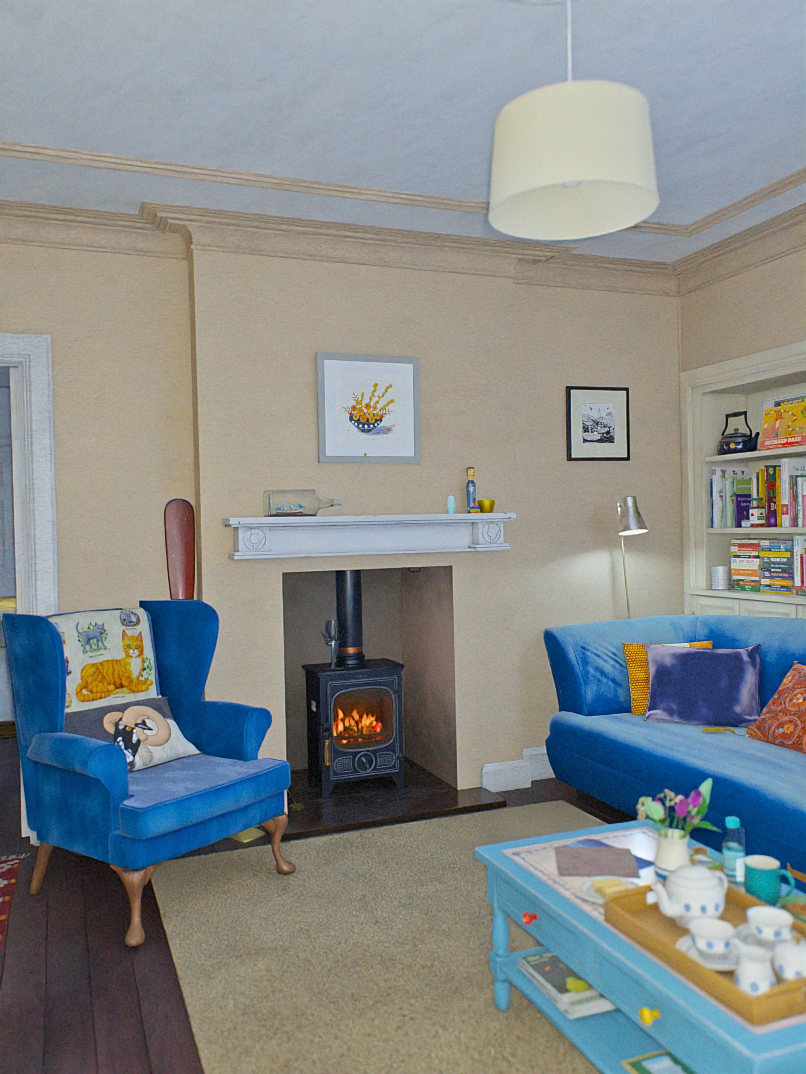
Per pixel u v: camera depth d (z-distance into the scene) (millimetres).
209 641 3795
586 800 4455
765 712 3886
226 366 4157
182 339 4251
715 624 4621
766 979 1709
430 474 4530
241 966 2820
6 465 6659
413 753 5149
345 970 2785
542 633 4867
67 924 3196
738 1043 1598
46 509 4013
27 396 3991
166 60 2677
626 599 5063
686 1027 1764
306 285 4296
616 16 2503
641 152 2025
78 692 3546
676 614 5188
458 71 2776
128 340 4163
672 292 5173
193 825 3170
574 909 2154
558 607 4903
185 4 2399
